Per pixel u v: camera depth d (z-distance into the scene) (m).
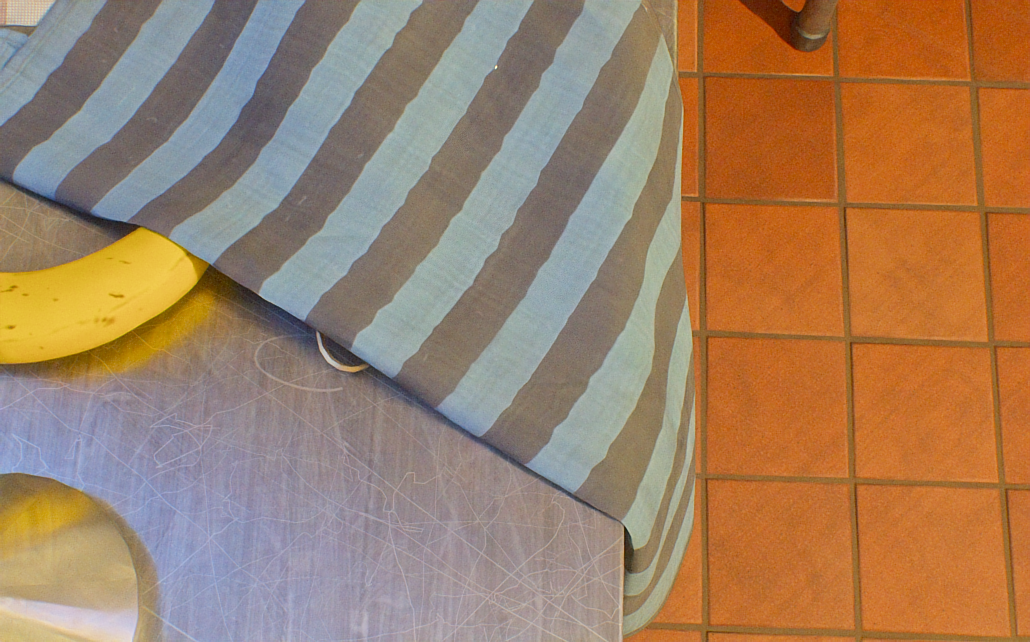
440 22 0.642
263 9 0.637
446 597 0.567
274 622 0.564
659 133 0.650
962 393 1.531
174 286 0.585
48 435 0.588
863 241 1.584
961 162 1.616
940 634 1.452
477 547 0.574
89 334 0.575
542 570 0.571
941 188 1.606
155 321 0.603
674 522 0.660
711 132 1.625
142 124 0.628
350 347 0.577
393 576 0.570
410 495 0.580
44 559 0.537
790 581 1.467
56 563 0.540
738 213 1.594
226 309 0.605
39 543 0.541
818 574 1.469
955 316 1.557
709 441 1.513
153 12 0.647
